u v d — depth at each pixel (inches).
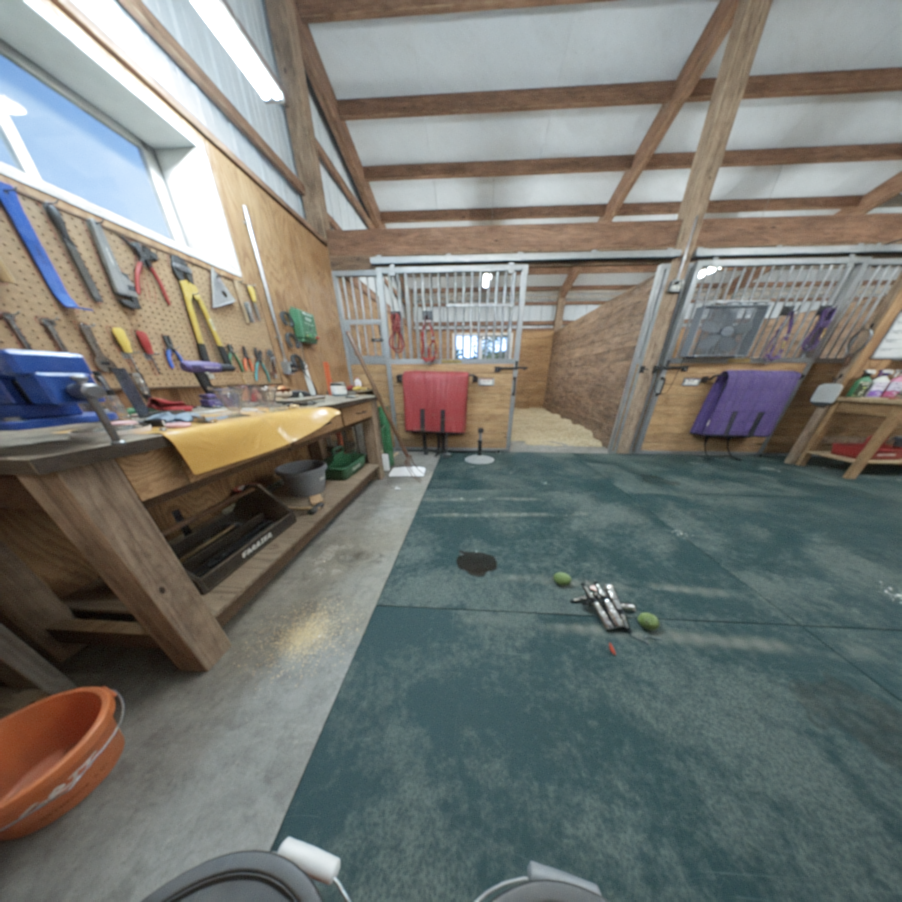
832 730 26.54
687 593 43.45
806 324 156.81
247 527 48.82
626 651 34.21
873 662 32.91
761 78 93.66
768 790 22.67
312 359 88.98
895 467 104.91
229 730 26.52
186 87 55.27
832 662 32.89
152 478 25.58
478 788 22.78
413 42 87.18
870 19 81.22
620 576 47.17
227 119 64.93
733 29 72.21
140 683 30.61
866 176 127.04
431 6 77.51
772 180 129.55
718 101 76.13
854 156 115.40
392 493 81.09
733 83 73.94
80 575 37.13
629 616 39.25
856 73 92.02
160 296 44.70
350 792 22.56
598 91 97.07
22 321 31.15
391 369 111.18
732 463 109.77
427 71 93.84
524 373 244.16
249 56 42.25
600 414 140.83
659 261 92.38
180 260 46.75
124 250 39.96
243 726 26.83
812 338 98.16
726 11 75.81
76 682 30.70
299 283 81.30
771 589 44.27
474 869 19.02
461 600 42.06
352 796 22.34
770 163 118.07
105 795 22.39
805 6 79.04
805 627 37.53
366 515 68.08
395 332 103.80
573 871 18.95
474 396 114.27
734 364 103.11
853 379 93.38
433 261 93.76
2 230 29.66
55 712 24.30
